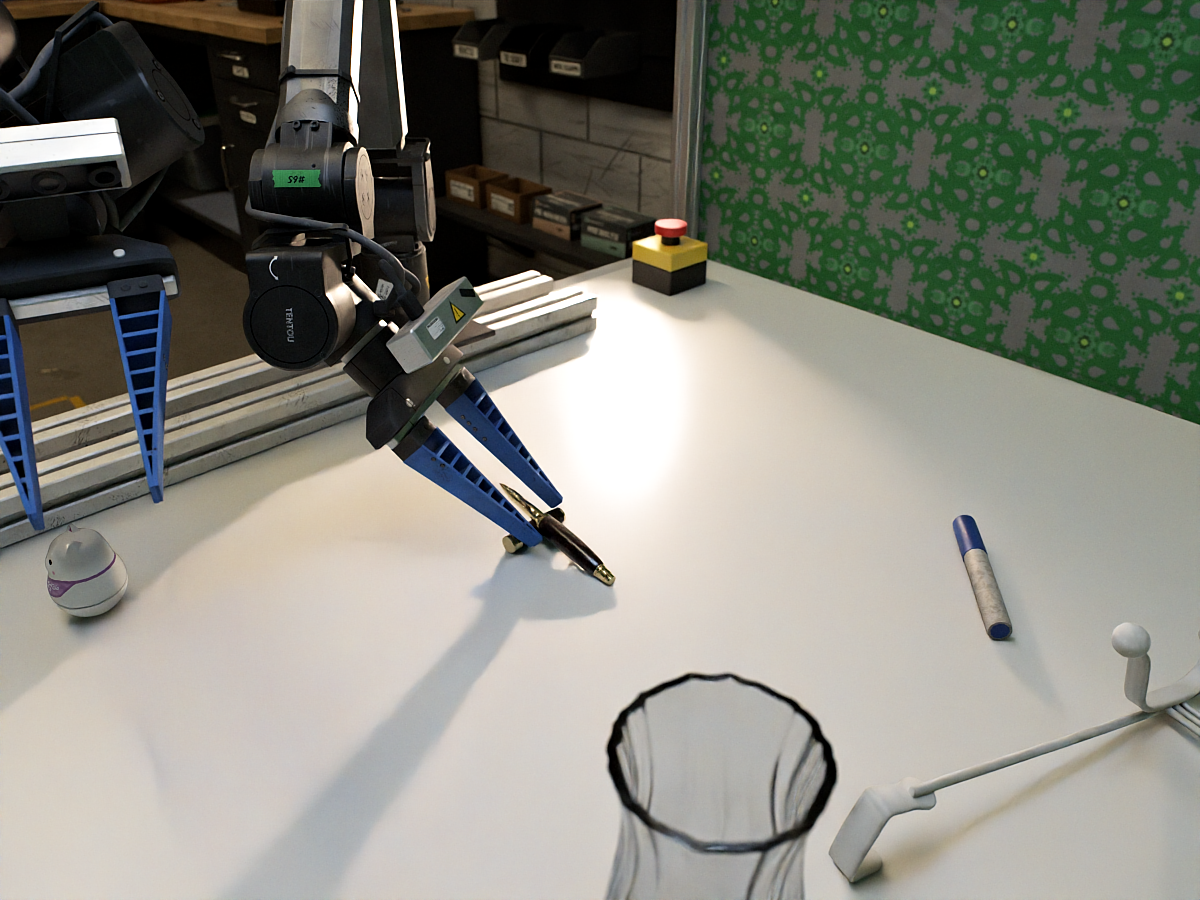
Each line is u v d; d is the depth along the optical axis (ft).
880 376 3.111
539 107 8.376
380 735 1.754
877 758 1.709
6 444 1.301
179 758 1.699
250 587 2.135
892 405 2.930
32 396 8.112
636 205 7.888
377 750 1.723
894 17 3.108
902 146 3.256
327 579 2.162
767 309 3.623
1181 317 2.765
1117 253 2.841
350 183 1.929
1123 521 2.375
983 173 3.072
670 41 6.942
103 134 1.412
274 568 2.197
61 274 1.463
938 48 3.034
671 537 2.313
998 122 2.974
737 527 2.351
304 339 1.846
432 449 2.152
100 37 1.492
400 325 2.949
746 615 2.059
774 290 3.804
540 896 1.466
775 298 3.726
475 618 2.047
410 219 2.781
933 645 1.973
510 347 3.180
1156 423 2.836
